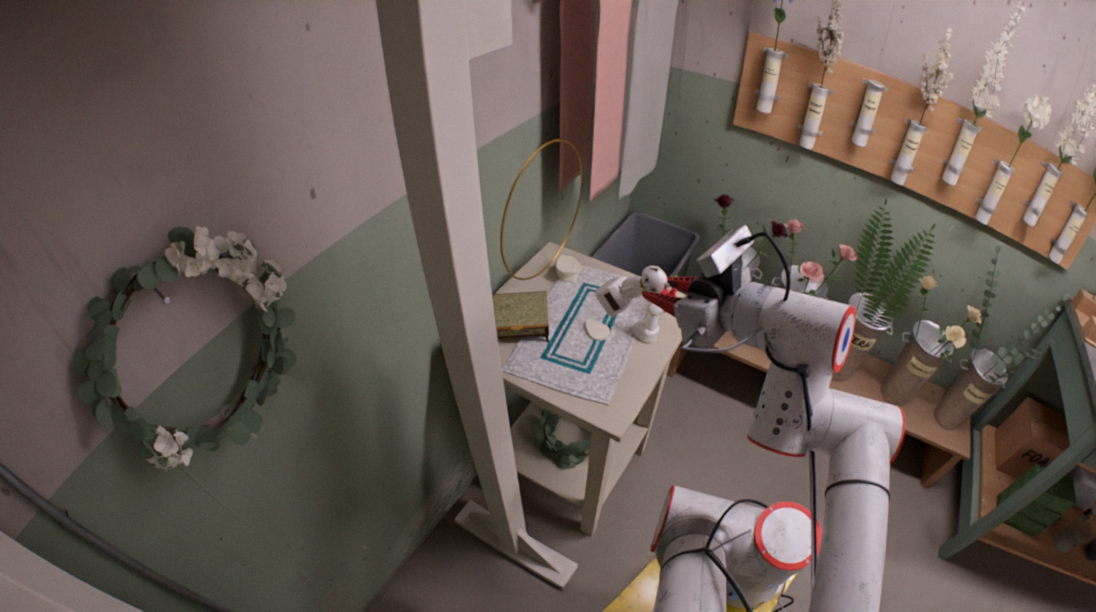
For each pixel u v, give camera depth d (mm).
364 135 715
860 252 1492
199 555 650
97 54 305
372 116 712
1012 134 934
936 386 1549
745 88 1370
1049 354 1186
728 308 587
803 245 1611
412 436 1185
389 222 849
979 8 809
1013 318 1232
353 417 953
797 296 534
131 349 472
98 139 349
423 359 1110
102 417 402
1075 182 858
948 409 1370
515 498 1157
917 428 1420
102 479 454
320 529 962
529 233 1325
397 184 828
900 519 1443
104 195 381
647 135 1694
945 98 1025
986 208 1073
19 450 325
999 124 951
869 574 371
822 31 1079
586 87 1165
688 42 1389
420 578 1359
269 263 589
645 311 1178
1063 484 990
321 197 691
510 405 1666
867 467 449
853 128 1247
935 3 884
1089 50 641
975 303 1307
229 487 692
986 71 841
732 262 561
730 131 1511
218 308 588
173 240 465
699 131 1574
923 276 1389
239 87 490
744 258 1672
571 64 1060
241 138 526
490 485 1056
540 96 1102
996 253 1170
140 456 514
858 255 1450
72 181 336
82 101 312
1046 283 1088
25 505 332
